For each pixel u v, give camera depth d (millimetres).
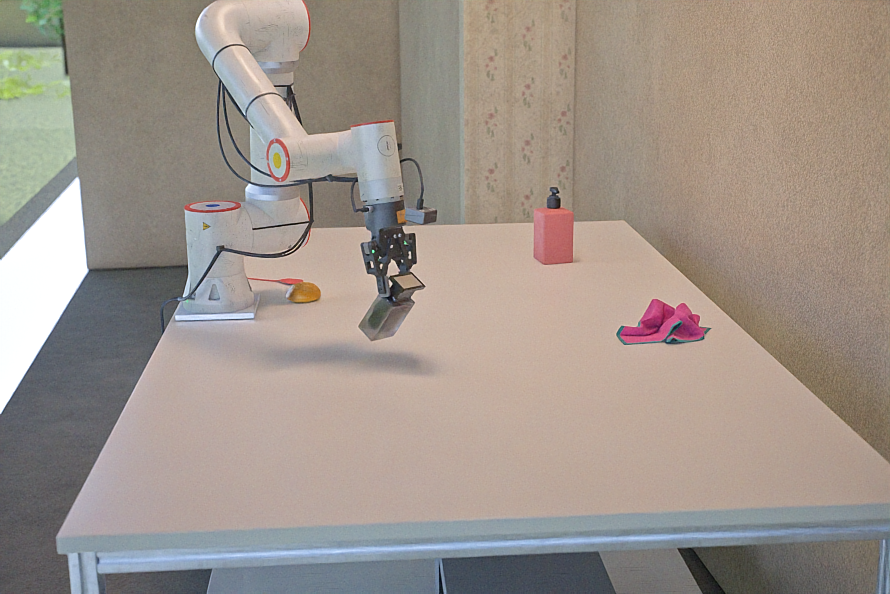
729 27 2847
